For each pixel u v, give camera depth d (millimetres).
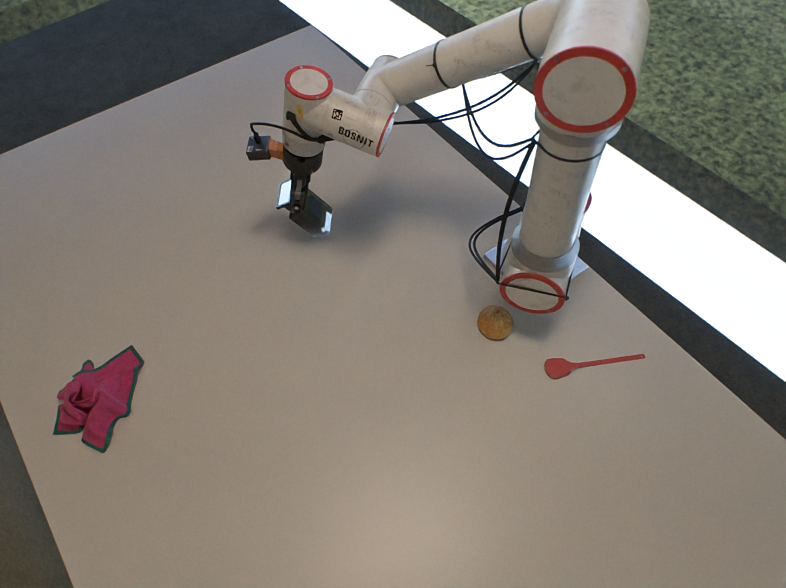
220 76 1611
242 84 1591
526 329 1166
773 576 916
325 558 933
